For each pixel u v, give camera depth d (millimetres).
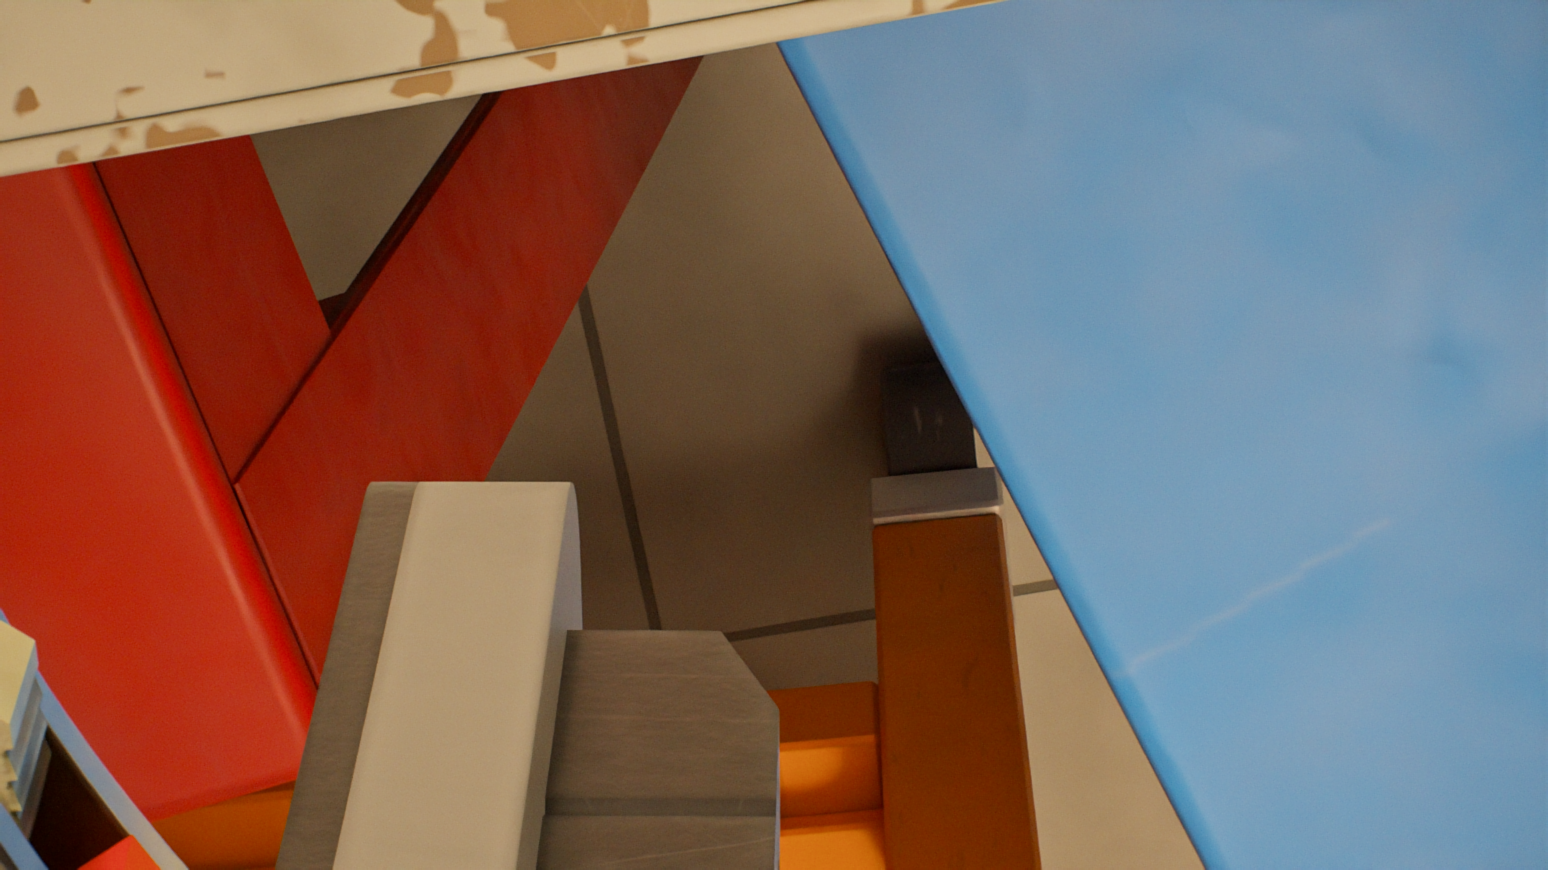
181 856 954
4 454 634
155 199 649
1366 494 634
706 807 120
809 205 1105
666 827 119
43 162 317
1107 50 605
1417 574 639
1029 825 889
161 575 642
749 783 121
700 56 1078
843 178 1102
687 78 1055
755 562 1149
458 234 809
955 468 1065
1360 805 656
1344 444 630
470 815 112
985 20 603
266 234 697
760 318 1119
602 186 935
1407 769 653
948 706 945
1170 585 640
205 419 645
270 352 683
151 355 629
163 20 312
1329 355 624
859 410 1130
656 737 124
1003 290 621
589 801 121
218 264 670
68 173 616
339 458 701
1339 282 619
